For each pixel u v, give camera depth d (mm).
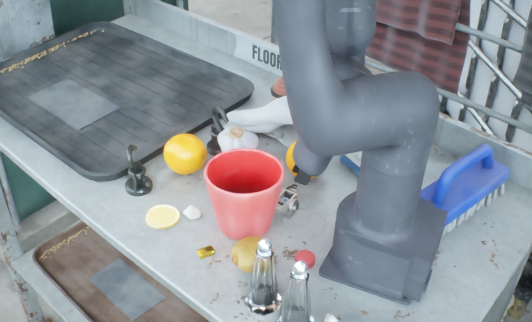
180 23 1375
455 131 1005
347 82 637
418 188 715
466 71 2151
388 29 1429
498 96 1934
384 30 1438
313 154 820
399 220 729
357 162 964
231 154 858
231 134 928
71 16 1590
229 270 799
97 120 1079
